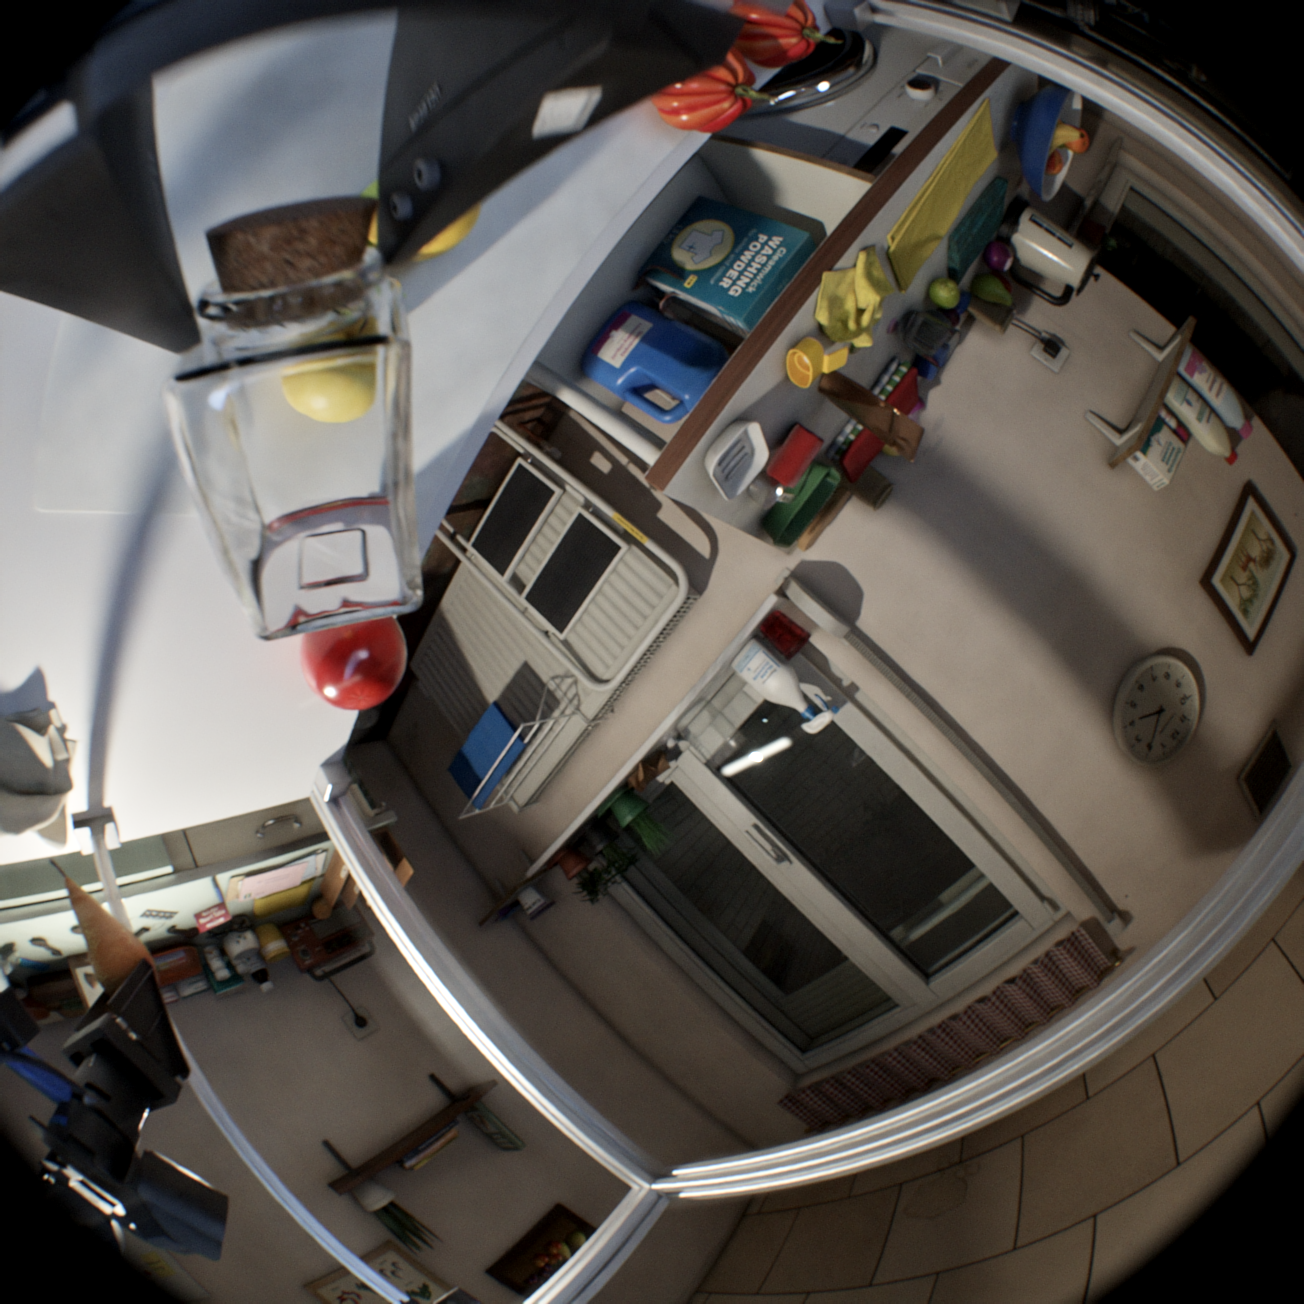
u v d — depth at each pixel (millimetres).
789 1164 280
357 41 102
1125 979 178
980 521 942
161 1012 175
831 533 1117
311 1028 911
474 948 1487
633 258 695
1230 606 585
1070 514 829
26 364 93
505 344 374
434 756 1839
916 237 487
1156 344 624
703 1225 848
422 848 1698
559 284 360
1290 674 462
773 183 556
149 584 263
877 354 699
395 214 72
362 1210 511
